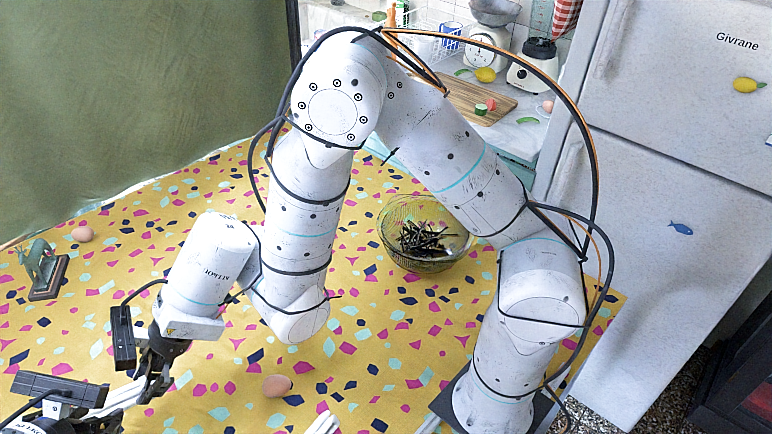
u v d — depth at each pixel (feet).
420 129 1.987
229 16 4.689
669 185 3.991
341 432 3.053
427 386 3.317
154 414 3.086
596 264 4.864
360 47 1.852
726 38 3.242
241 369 3.357
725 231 3.862
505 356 2.476
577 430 5.899
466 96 5.744
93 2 3.785
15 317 3.594
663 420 6.028
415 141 2.012
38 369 3.283
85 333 3.519
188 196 4.746
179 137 4.898
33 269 3.597
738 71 3.288
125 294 3.806
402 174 5.157
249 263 2.630
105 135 4.372
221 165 5.155
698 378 6.497
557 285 2.081
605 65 3.694
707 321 4.343
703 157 3.709
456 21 7.023
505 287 2.205
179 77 4.609
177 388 3.229
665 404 6.195
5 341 3.435
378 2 7.806
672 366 4.834
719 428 5.775
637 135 3.971
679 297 4.419
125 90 4.304
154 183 4.880
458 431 3.000
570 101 1.894
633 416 5.525
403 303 3.853
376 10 7.914
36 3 3.496
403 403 3.217
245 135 5.545
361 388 3.287
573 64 4.344
